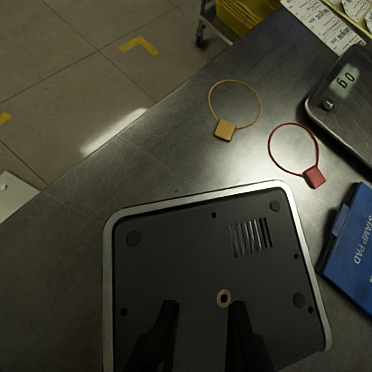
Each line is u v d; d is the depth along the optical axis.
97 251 0.171
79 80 1.121
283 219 0.175
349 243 0.212
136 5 1.384
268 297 0.153
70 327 0.153
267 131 0.250
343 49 0.336
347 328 0.198
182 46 1.363
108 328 0.125
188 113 0.233
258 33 0.304
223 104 0.248
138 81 1.202
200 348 0.134
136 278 0.138
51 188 0.179
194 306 0.140
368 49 0.354
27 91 1.040
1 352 0.139
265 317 0.148
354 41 0.350
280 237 0.169
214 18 1.177
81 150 1.007
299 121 0.267
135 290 0.135
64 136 1.010
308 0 0.357
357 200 0.231
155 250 0.145
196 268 0.148
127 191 0.191
